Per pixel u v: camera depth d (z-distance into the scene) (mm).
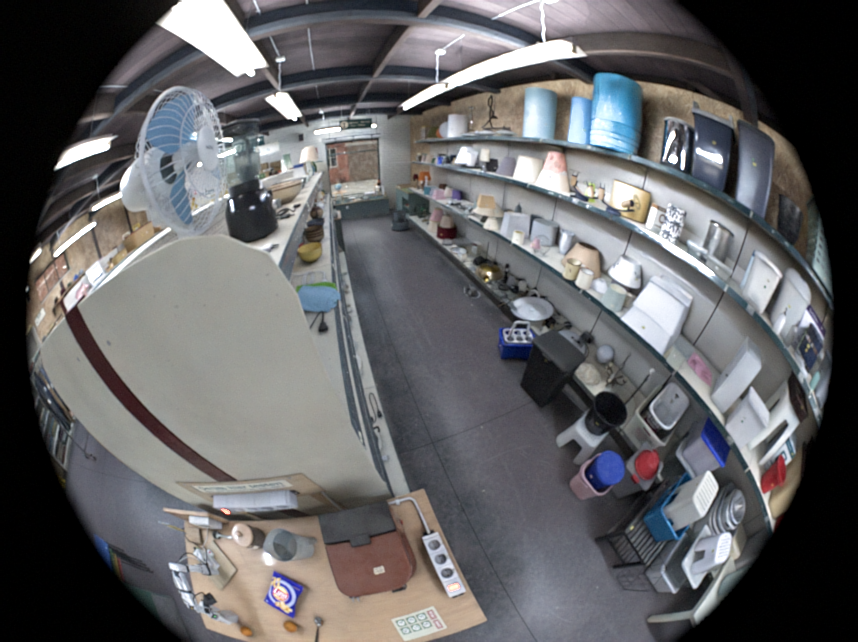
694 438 929
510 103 2440
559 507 1280
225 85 1149
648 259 1534
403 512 707
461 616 387
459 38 1231
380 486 717
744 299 573
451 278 3733
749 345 587
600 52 689
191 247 162
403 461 1633
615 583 663
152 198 137
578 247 1943
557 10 496
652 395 1561
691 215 1060
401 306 3145
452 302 3228
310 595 401
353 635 297
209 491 418
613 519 1096
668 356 1103
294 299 246
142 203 168
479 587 896
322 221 1698
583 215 2084
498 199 3338
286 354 283
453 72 2199
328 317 877
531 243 2405
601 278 1951
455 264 4050
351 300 2917
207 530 462
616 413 1459
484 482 1499
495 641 532
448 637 595
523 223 2524
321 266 1216
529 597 782
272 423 348
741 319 754
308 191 1323
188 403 254
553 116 1765
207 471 367
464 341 2654
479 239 4145
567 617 569
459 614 394
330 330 820
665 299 1133
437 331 2777
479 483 1496
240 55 456
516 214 2592
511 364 2392
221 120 1935
